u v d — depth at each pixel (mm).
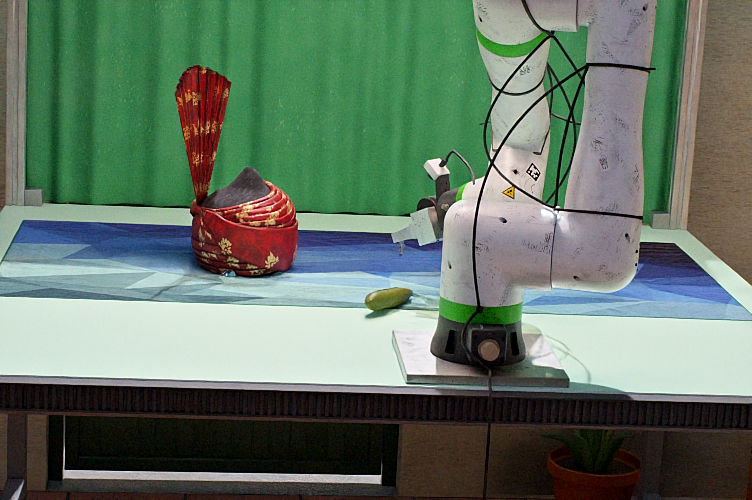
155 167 3949
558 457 4509
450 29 3931
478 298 2774
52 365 2735
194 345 2886
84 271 3333
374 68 3942
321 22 3909
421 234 3238
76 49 3886
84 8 3862
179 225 3777
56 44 3876
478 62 3964
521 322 2854
